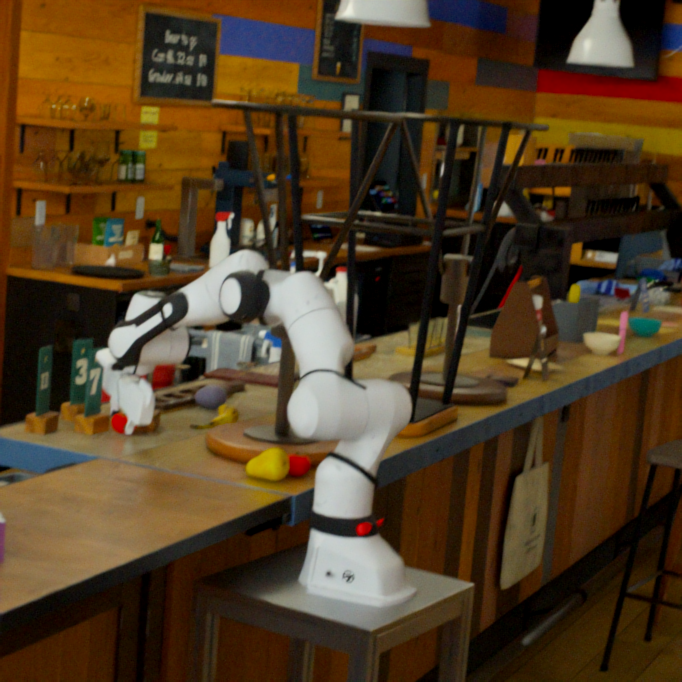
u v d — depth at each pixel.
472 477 4.981
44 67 7.754
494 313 6.281
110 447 3.506
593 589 5.688
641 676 5.449
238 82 9.479
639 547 6.262
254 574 3.072
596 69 12.951
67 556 2.683
